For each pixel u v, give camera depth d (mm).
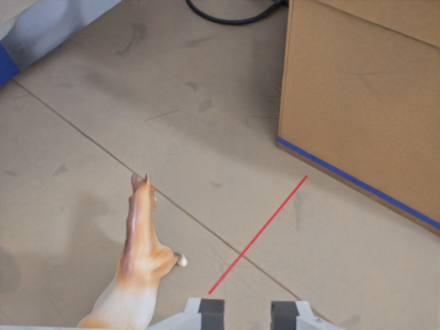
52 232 525
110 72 673
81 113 630
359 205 518
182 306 466
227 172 557
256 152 571
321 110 456
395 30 324
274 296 465
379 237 494
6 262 508
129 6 763
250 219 517
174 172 562
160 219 525
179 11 746
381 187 490
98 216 533
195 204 534
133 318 349
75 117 626
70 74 677
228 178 552
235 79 647
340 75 400
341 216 512
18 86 670
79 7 788
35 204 549
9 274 499
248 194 537
